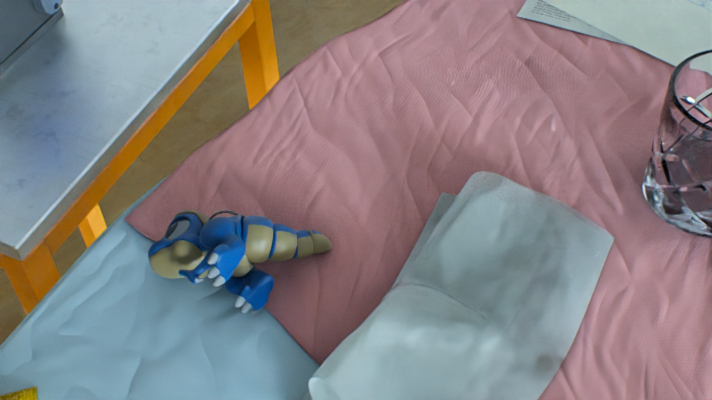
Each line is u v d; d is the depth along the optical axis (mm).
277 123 746
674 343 603
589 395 582
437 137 729
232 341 619
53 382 606
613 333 610
